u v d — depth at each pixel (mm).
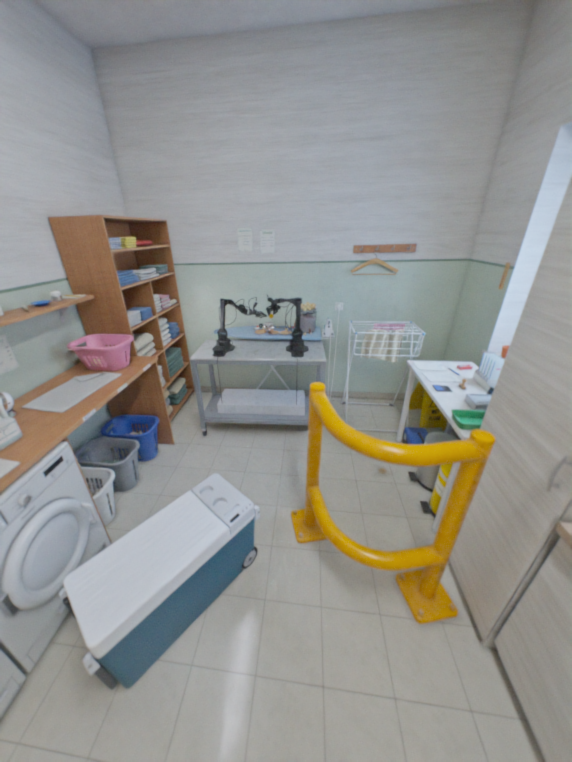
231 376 3496
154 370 2390
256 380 3477
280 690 1249
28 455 1313
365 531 1895
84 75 2270
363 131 2335
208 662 1337
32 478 1288
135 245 2388
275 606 1529
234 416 2740
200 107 2398
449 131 2270
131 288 2587
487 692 1227
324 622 1461
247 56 2225
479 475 1128
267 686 1261
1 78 1672
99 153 2455
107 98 2449
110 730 1160
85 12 1946
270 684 1266
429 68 2130
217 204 2698
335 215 2618
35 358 1934
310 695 1233
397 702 1208
